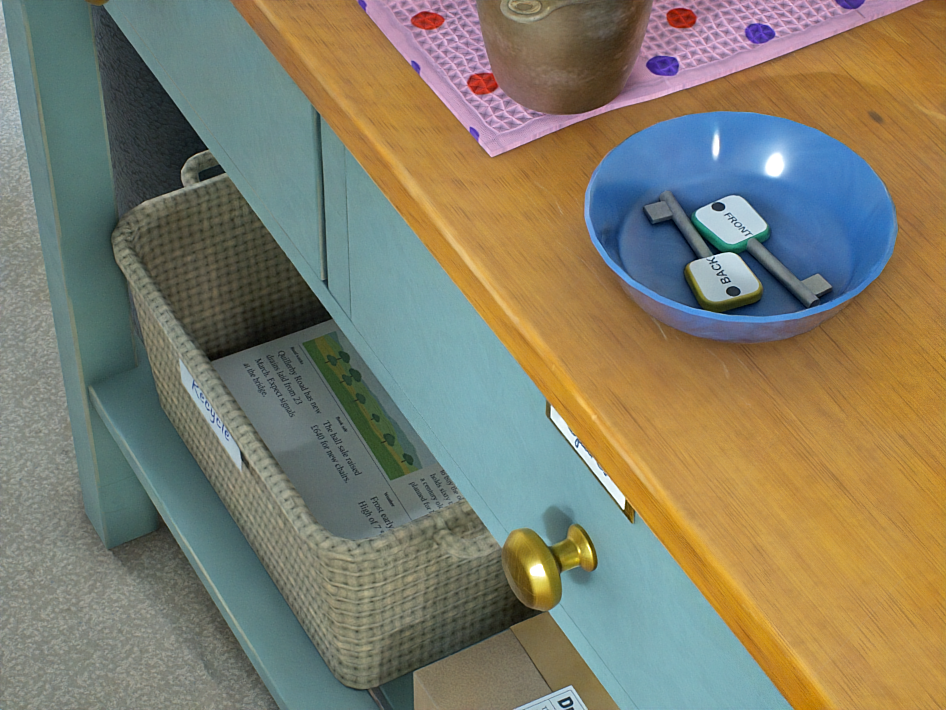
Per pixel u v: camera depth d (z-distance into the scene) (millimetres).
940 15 1018
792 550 812
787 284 887
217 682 1755
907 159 953
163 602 1806
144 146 1784
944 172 948
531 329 885
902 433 850
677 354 876
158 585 1817
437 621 1506
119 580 1820
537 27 918
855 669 777
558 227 923
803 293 882
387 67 990
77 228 1607
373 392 1662
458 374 1008
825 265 899
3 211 2108
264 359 1686
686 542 822
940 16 1017
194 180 1631
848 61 996
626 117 969
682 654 900
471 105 969
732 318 846
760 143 926
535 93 949
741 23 1007
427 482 1605
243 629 1560
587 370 870
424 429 1079
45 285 2043
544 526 981
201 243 1644
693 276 887
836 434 849
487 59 989
